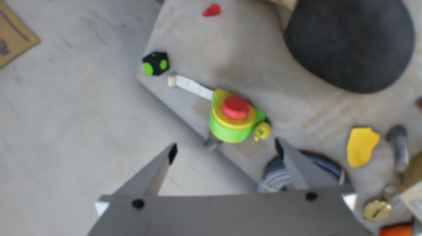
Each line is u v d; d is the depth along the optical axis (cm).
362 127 27.9
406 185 23.2
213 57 34.9
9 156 31.0
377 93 24.0
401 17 16.3
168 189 41.4
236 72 34.5
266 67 31.3
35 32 44.4
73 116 40.1
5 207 26.9
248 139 41.4
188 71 39.2
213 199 10.6
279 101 33.5
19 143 32.9
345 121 29.1
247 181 49.1
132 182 15.8
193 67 38.1
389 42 18.9
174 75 40.6
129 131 43.7
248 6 27.1
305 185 13.6
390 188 29.7
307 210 8.9
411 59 18.6
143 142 43.8
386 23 17.9
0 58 37.0
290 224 8.3
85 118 41.0
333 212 8.4
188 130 49.4
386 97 23.4
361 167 31.4
